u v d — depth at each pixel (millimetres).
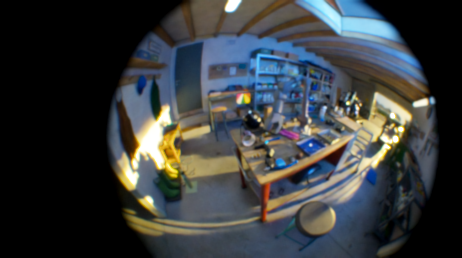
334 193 1360
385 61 935
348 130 1216
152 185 660
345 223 935
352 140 1352
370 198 1177
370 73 2417
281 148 801
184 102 2104
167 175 1071
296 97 3710
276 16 986
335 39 1413
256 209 1143
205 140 2135
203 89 2226
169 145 1217
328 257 586
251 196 1283
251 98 3018
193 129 2137
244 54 2256
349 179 1574
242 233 868
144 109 645
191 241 581
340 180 1564
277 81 3230
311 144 873
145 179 542
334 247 684
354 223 897
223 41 1730
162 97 1259
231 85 2552
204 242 644
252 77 2776
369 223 807
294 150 795
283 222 1030
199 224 811
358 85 5313
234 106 2976
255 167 630
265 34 1820
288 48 2695
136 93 375
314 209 654
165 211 711
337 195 1327
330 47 2078
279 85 678
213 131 2442
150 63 394
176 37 768
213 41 1587
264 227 964
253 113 914
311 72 3170
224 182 1394
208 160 1684
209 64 1942
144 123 676
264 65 2729
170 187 1011
